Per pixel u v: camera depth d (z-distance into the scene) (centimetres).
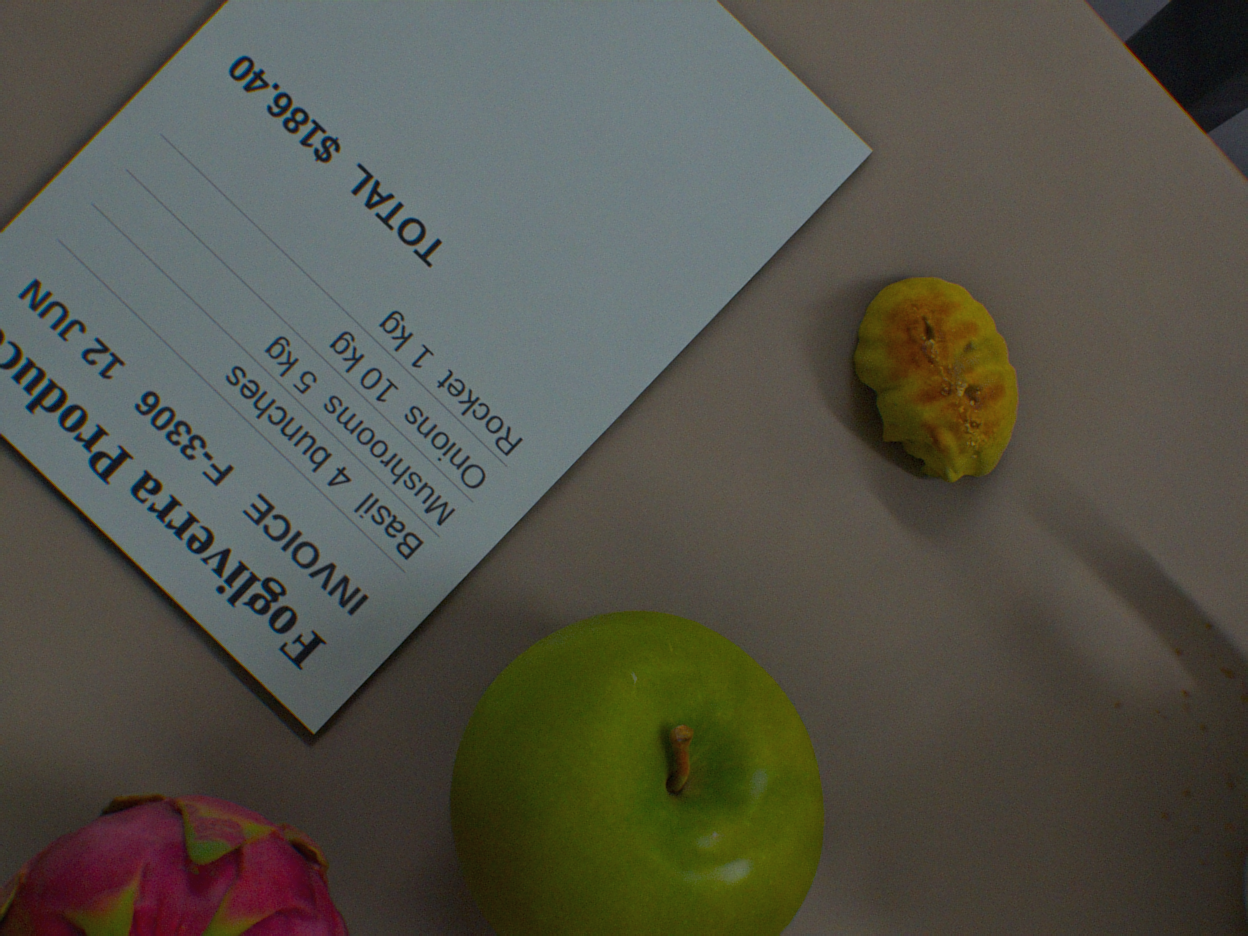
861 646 76.5
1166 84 103.0
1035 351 77.0
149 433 75.6
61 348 75.6
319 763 75.9
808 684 76.4
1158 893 76.5
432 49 76.2
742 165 76.4
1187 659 76.8
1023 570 76.7
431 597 75.7
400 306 76.0
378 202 76.0
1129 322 77.1
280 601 75.6
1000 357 74.9
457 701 76.1
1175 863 76.6
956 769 76.5
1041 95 77.2
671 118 76.4
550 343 76.1
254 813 69.1
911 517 76.7
